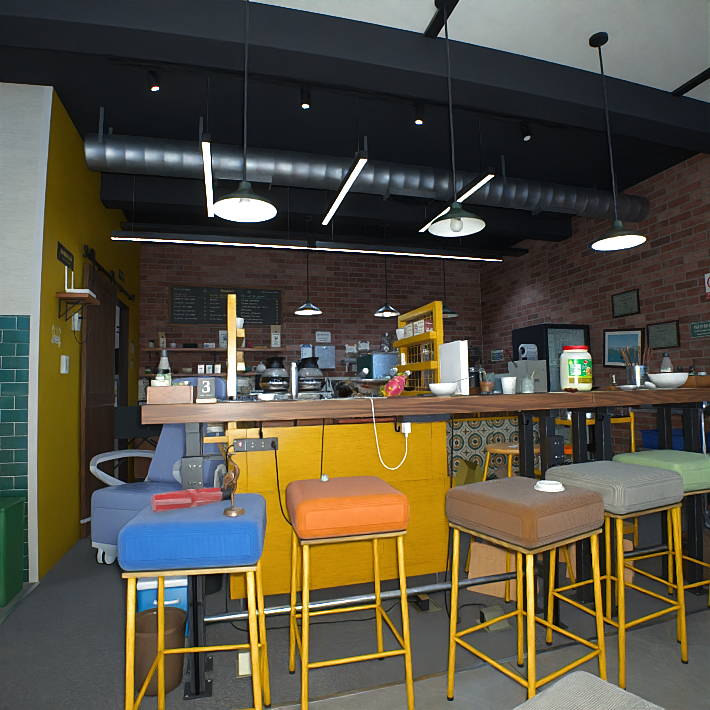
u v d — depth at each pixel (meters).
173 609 1.775
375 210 4.602
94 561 2.892
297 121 3.272
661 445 2.467
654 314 4.202
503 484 1.586
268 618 2.164
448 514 1.571
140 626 1.715
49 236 2.791
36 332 2.643
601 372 4.836
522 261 6.154
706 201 3.685
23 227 2.659
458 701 1.538
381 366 4.305
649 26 2.346
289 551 2.201
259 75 2.757
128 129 3.285
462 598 2.331
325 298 6.531
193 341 6.021
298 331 6.397
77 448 3.345
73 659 1.793
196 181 4.157
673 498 1.677
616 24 2.343
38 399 2.634
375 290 6.739
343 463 2.301
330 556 2.251
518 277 6.241
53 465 2.855
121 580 2.600
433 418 1.852
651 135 3.029
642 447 3.877
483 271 7.101
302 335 6.411
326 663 1.421
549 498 1.379
